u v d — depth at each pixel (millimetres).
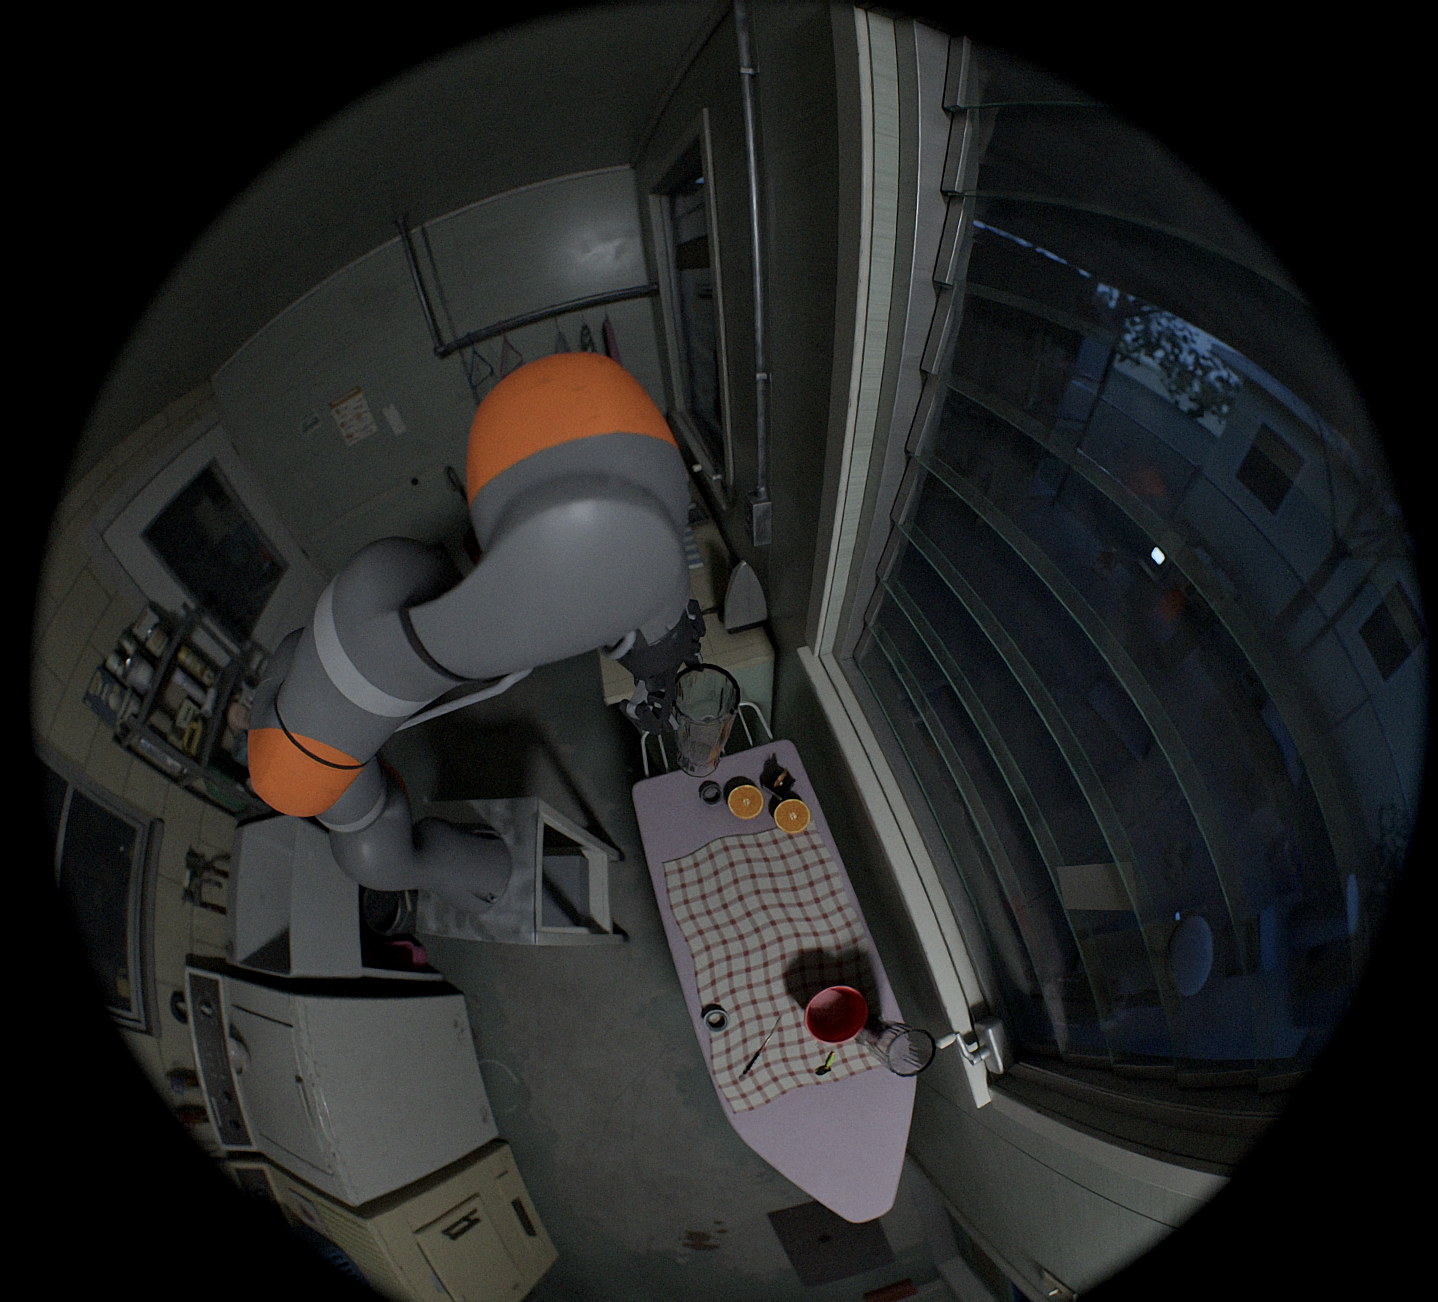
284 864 950
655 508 179
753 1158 897
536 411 159
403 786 610
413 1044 820
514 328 1247
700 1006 629
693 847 804
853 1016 563
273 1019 439
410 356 1129
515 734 1973
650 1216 711
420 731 2009
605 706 2037
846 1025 556
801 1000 625
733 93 167
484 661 201
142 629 419
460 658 197
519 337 1292
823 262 299
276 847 938
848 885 742
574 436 162
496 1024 1200
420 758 1912
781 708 1218
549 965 1366
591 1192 768
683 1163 887
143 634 425
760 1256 566
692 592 1184
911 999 641
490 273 984
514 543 156
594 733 1956
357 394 1127
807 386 467
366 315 853
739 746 1467
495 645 191
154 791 446
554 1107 1008
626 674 1037
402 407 1306
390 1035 751
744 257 449
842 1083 522
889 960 741
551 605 179
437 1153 554
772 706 1344
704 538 1323
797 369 472
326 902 846
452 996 1163
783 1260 542
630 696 1024
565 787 1807
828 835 801
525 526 153
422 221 610
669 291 1072
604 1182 808
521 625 183
